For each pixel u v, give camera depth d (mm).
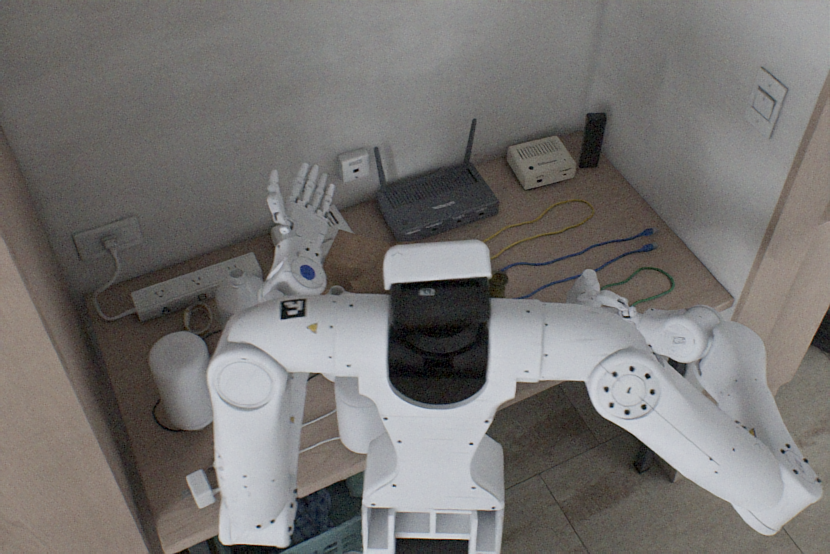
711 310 1537
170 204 1845
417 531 1348
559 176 2166
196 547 1640
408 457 1235
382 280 1946
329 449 1672
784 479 1171
